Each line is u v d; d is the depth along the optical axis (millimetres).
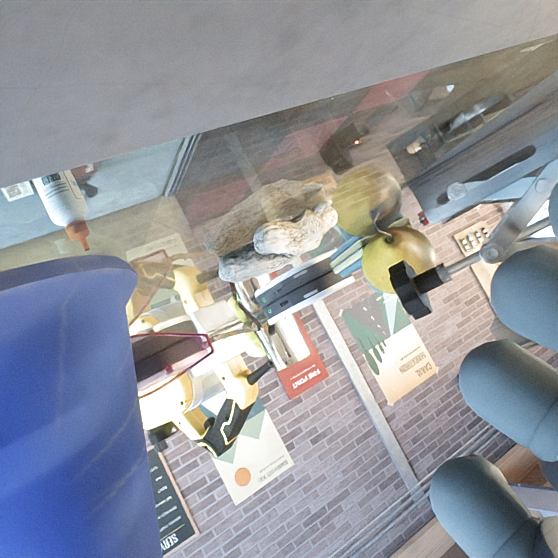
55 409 99
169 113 70
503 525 89
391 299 4240
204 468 3295
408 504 3750
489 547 89
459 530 94
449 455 4002
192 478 3250
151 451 3189
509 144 233
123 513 107
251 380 699
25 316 98
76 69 52
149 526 115
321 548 3419
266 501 3380
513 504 91
